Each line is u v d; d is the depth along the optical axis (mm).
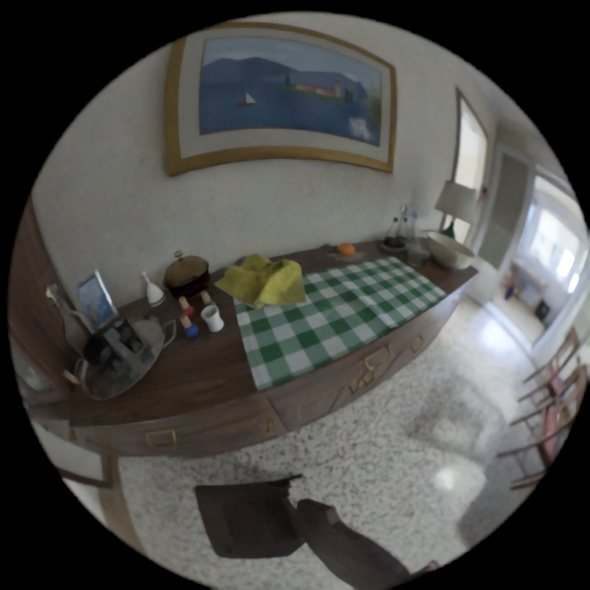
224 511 262
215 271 552
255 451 757
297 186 485
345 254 616
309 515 168
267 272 496
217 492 315
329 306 412
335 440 816
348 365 391
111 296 378
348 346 327
